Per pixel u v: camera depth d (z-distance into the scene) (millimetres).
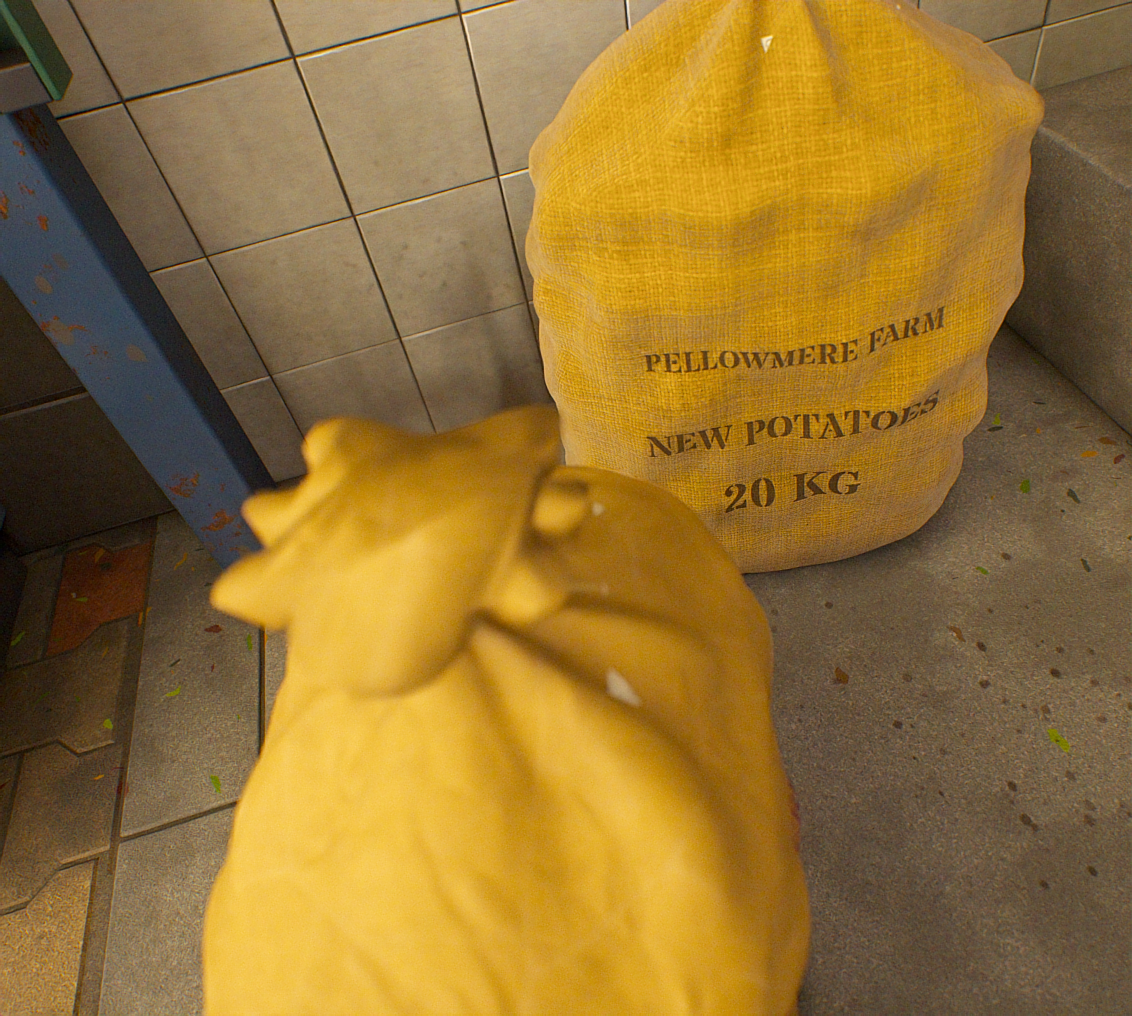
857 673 771
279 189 821
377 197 851
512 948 259
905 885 647
